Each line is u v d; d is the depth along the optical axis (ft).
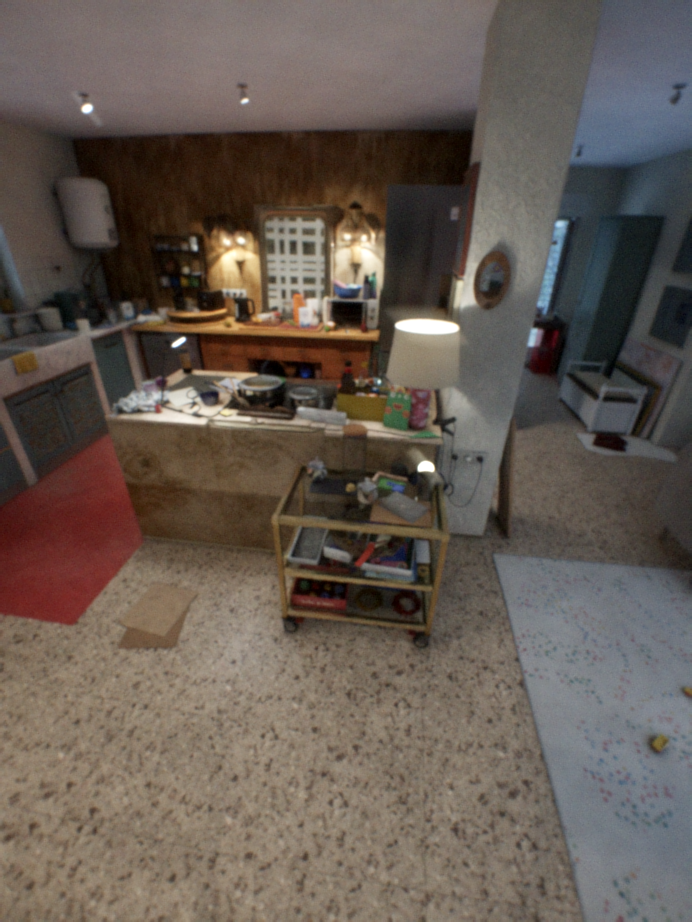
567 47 4.550
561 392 15.372
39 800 4.272
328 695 5.426
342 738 4.951
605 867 3.857
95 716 5.092
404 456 6.405
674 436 12.037
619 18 4.940
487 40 5.284
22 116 9.562
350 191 11.848
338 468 6.234
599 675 5.685
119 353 12.563
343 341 12.170
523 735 4.997
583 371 15.208
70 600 6.720
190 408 7.025
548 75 4.704
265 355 12.715
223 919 3.535
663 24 4.993
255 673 5.681
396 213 10.116
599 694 5.440
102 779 4.482
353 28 5.525
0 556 7.583
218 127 10.953
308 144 11.386
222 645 6.061
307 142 11.364
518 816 4.259
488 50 5.160
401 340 5.591
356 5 4.938
